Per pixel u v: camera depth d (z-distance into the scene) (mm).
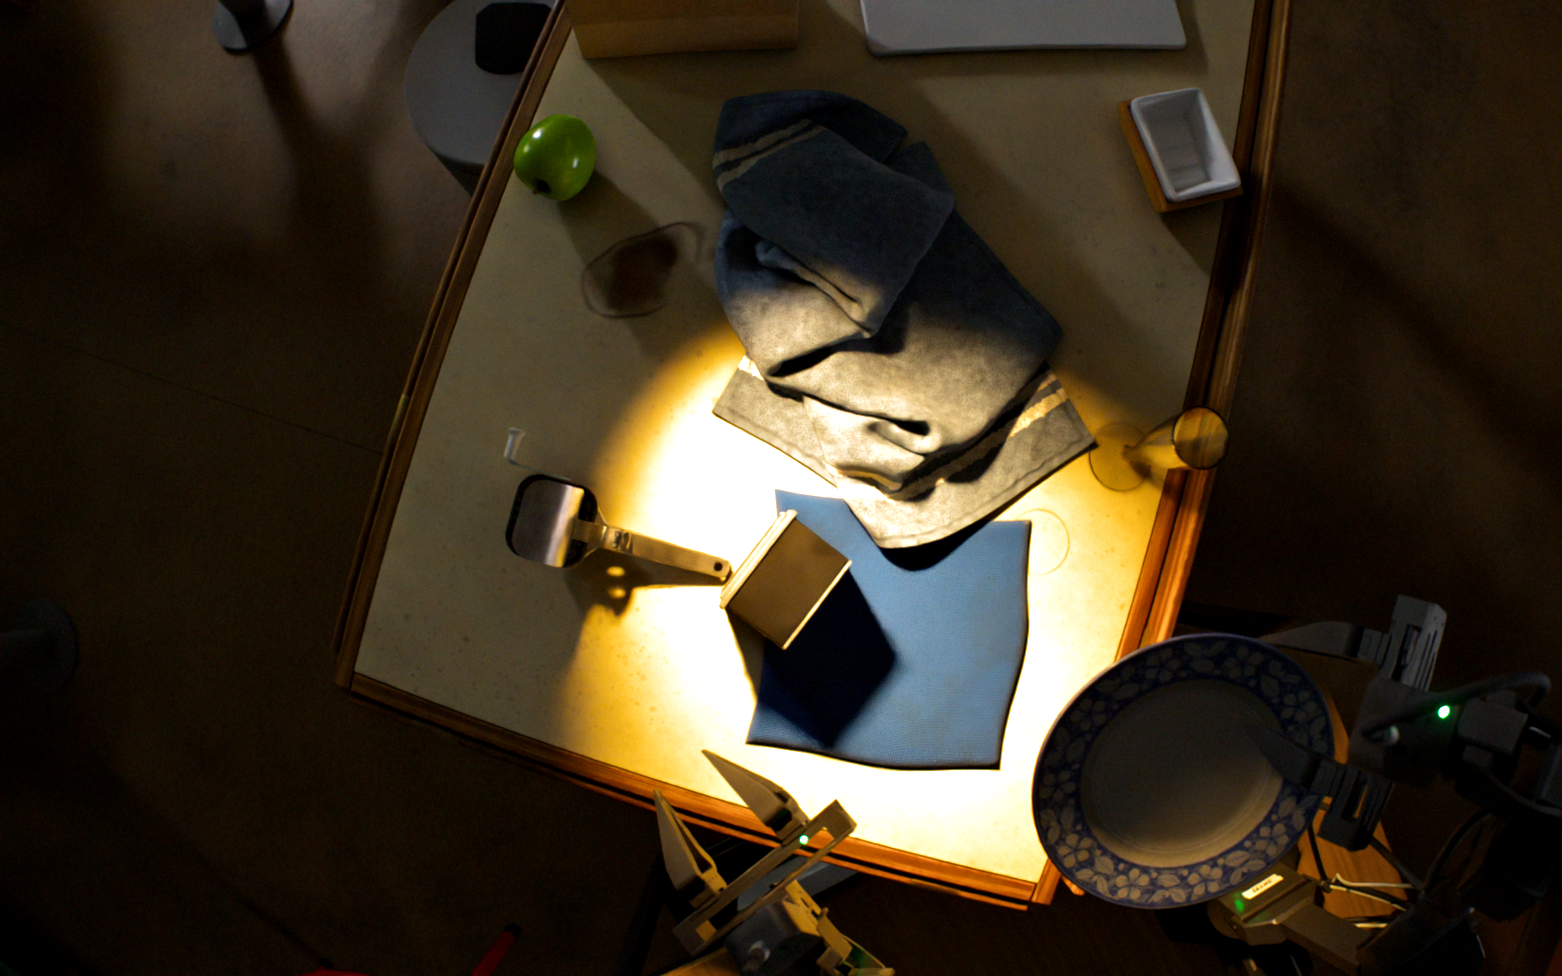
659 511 799
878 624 795
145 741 1532
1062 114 814
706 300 806
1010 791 790
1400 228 1572
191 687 1537
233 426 1555
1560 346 1565
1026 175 811
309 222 1570
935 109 814
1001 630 794
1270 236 1570
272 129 1578
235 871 1523
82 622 1541
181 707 1535
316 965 1517
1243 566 1547
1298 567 1547
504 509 799
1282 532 1549
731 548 798
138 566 1545
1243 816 538
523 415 803
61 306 1565
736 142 778
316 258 1567
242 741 1533
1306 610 1544
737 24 773
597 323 806
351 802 1530
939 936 958
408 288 1565
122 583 1544
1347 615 1543
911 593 796
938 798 790
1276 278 1567
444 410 803
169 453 1554
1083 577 797
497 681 794
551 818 1530
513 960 1519
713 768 791
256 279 1566
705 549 798
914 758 790
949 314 801
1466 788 371
